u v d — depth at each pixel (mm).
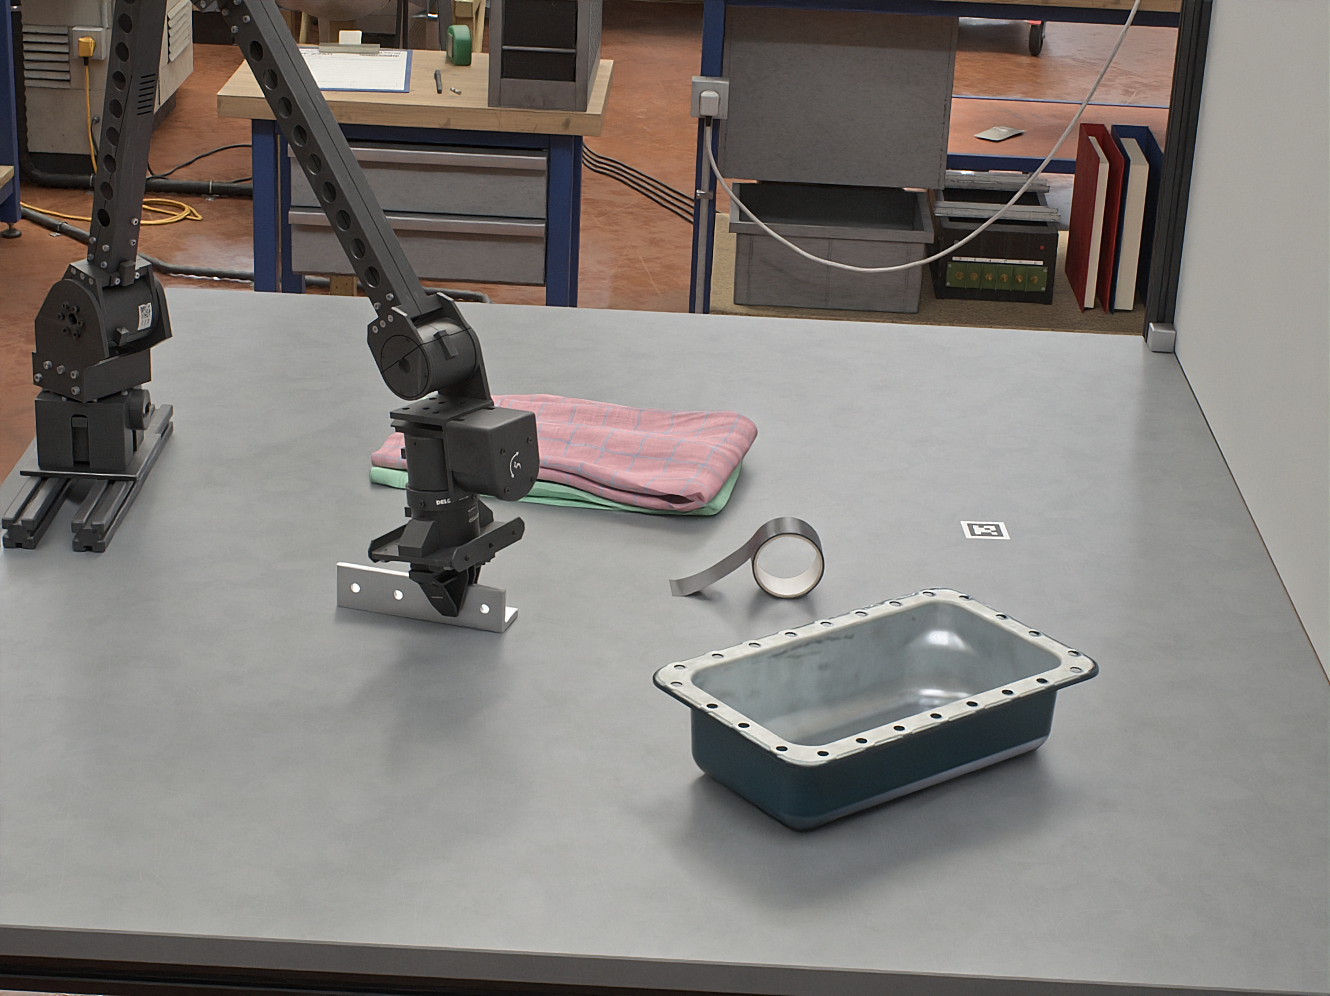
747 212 5029
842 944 1837
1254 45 2712
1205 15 2956
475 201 4616
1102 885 1928
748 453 2712
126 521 2477
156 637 2247
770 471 2668
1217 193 2868
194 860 1905
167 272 5791
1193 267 2986
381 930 1828
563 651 2256
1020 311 5258
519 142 4585
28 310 5527
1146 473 2709
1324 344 2345
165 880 1878
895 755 1995
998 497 2629
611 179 6687
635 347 3009
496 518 2523
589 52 4496
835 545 2498
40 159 6416
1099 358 3044
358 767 2047
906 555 2483
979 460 2723
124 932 1813
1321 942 1868
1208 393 2862
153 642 2238
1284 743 2154
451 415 2203
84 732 2081
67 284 2427
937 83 5148
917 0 4937
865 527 2542
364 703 2149
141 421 2505
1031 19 4943
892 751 1991
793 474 2663
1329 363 2323
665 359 2975
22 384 5111
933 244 5457
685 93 7587
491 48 4479
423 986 1844
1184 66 2978
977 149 6286
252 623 2281
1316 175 2408
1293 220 2493
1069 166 6217
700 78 4981
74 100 6337
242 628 2271
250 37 2227
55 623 2264
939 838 1983
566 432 2614
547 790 2026
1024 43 8422
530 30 4475
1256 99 2689
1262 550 2532
